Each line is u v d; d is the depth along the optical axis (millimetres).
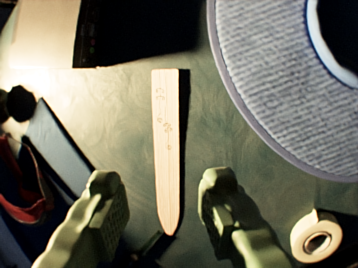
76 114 245
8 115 273
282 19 152
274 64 162
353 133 152
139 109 217
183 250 242
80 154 255
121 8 199
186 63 193
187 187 220
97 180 101
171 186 223
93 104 234
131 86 215
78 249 68
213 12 170
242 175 200
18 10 195
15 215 241
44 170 289
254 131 188
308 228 170
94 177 103
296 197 187
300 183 184
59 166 273
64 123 256
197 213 224
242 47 169
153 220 244
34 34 191
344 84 148
